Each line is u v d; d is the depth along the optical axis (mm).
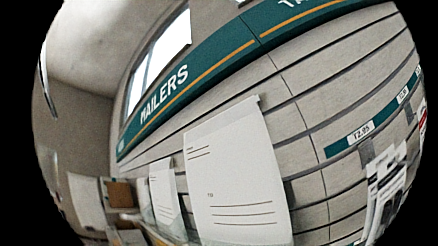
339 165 169
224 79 381
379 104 131
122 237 322
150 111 577
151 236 485
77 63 1370
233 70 363
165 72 692
